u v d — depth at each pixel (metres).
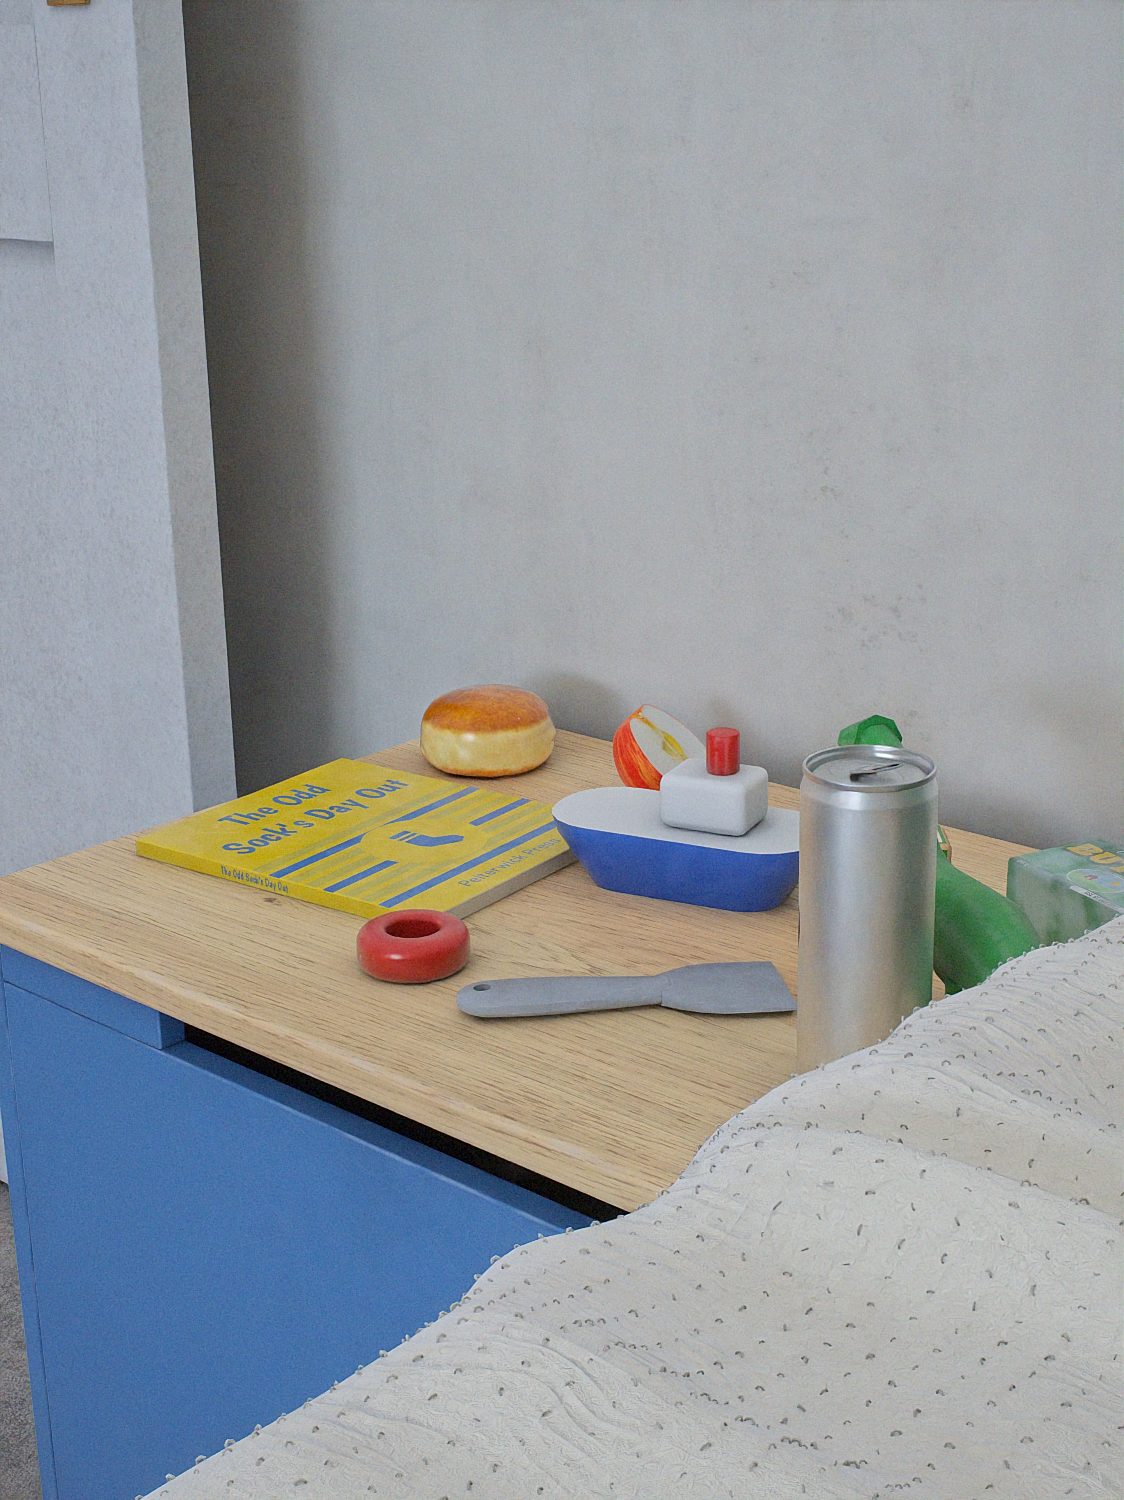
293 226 1.613
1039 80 1.190
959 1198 0.530
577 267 1.440
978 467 1.274
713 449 1.401
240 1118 1.131
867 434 1.320
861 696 1.369
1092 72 1.169
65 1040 1.227
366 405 1.606
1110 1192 0.546
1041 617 1.270
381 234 1.554
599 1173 0.937
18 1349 1.637
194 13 1.629
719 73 1.329
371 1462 0.463
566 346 1.463
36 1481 1.487
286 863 1.250
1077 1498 0.447
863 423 1.320
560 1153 0.951
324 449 1.648
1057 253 1.208
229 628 1.777
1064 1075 0.616
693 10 1.330
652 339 1.413
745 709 1.435
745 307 1.357
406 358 1.567
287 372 1.655
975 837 1.294
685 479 1.422
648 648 1.479
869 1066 0.610
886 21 1.244
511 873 1.227
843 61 1.269
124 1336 1.261
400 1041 1.050
